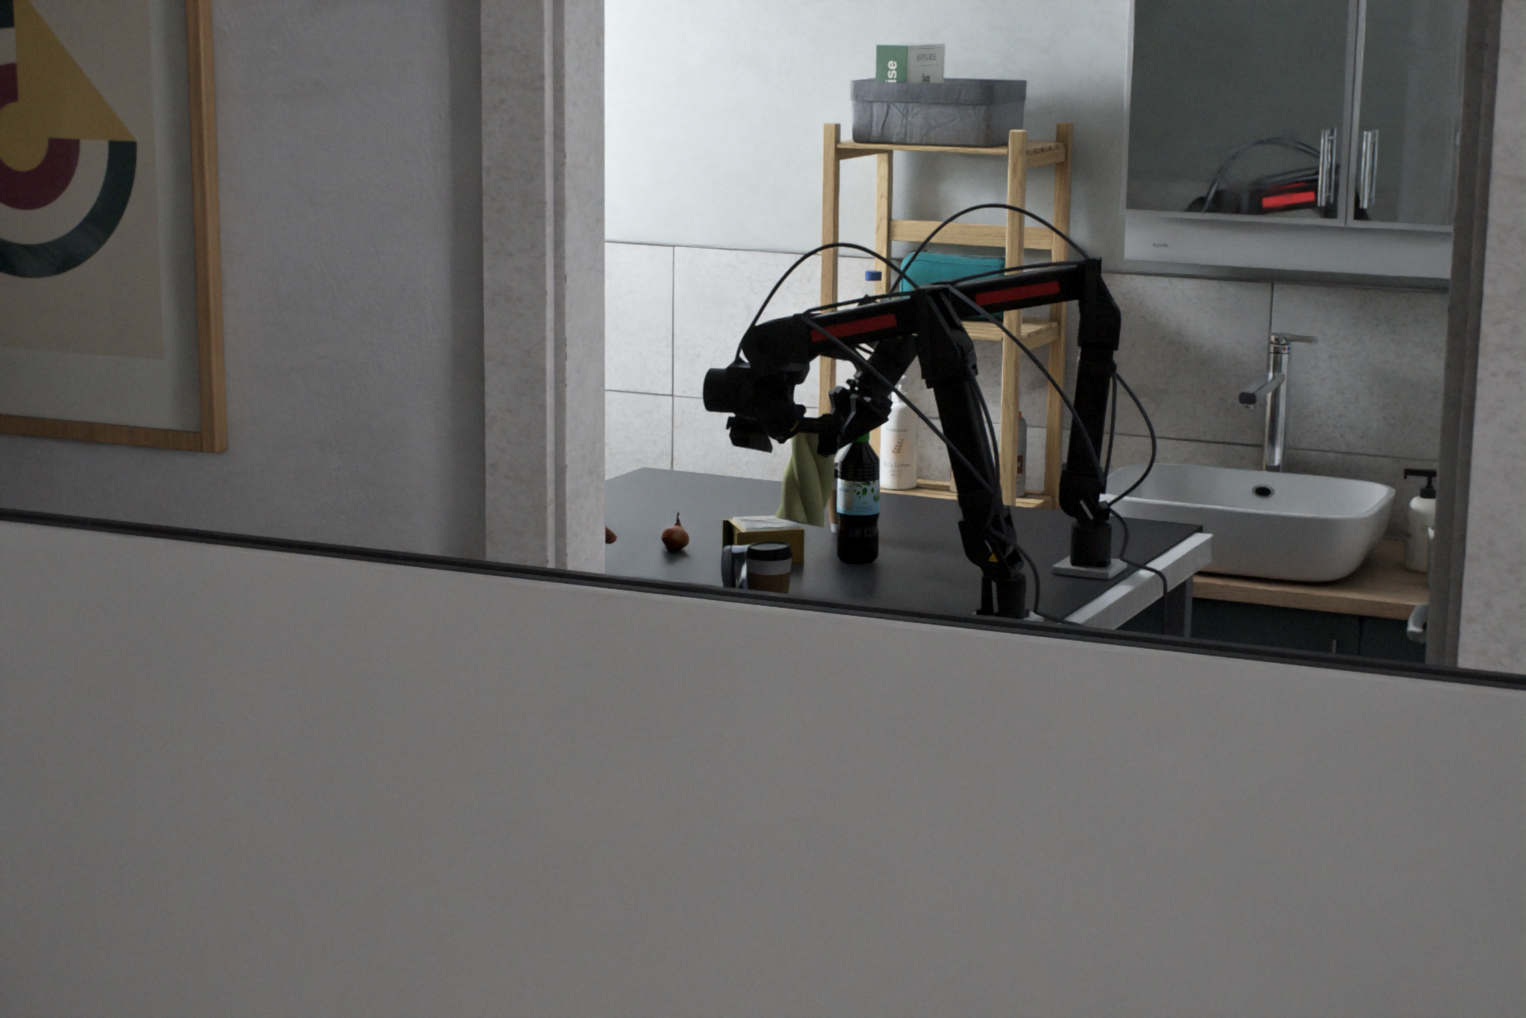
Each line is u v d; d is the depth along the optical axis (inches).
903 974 35.62
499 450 97.00
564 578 37.05
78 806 40.53
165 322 102.32
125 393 103.73
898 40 196.44
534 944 37.80
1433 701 32.15
